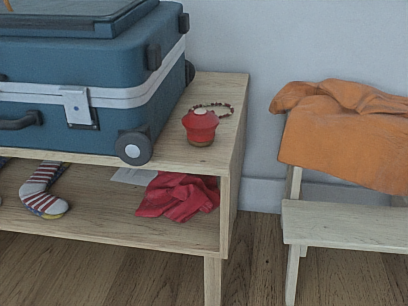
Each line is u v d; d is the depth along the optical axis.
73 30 0.643
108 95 0.647
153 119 0.727
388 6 0.953
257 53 1.076
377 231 0.943
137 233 0.901
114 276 1.123
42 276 1.129
